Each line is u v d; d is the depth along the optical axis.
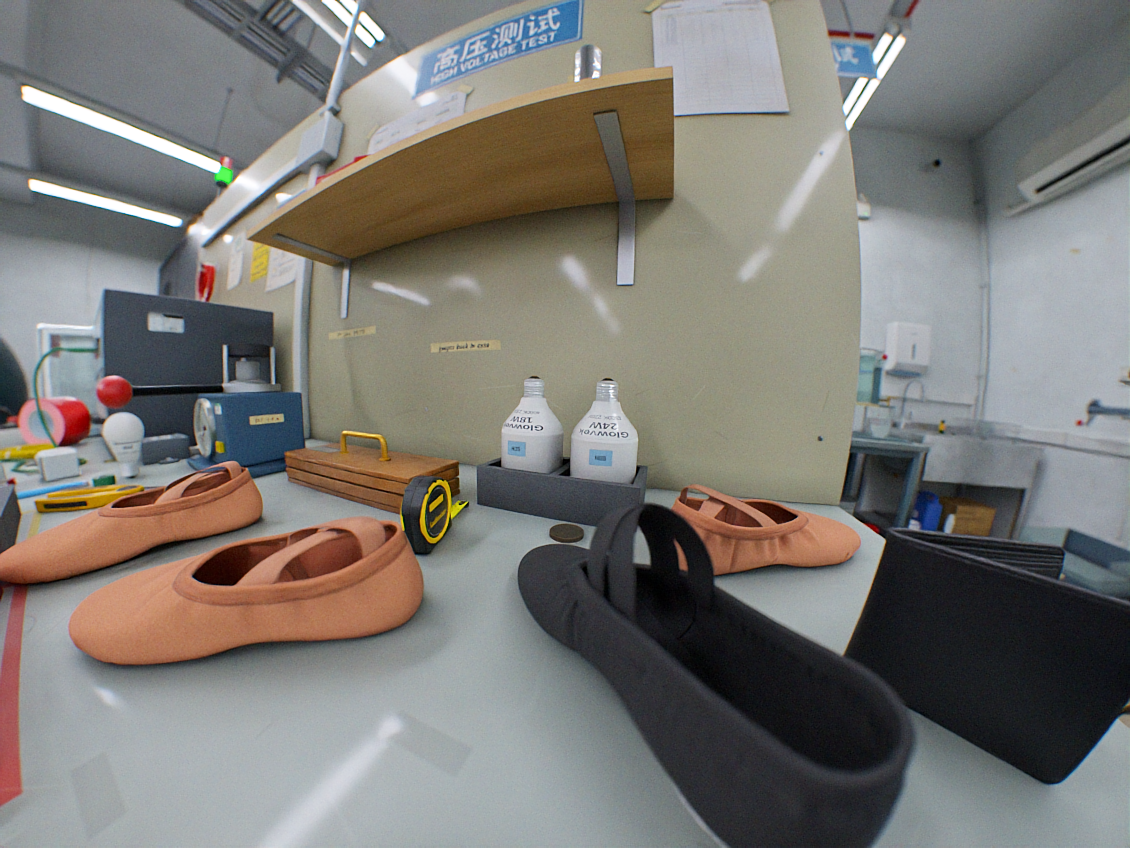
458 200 0.419
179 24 0.615
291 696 0.100
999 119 0.903
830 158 0.316
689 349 0.425
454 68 0.467
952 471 1.208
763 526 0.222
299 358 0.668
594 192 0.401
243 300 0.802
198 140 1.434
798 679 0.092
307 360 0.690
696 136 0.370
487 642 0.159
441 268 0.531
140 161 1.351
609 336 0.457
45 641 0.061
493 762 0.092
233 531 0.227
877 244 1.621
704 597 0.138
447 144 0.294
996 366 1.349
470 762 0.091
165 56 0.730
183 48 0.745
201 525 0.197
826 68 0.284
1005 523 1.216
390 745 0.091
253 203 0.731
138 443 0.300
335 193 0.358
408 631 0.159
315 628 0.129
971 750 0.063
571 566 0.174
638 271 0.430
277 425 0.435
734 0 0.295
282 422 0.443
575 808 0.077
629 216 0.418
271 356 0.444
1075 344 0.800
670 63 0.354
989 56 0.623
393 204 0.412
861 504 1.832
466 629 0.167
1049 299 0.921
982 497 1.427
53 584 0.092
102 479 0.245
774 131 0.334
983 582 0.077
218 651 0.102
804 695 0.089
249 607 0.111
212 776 0.056
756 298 0.386
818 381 0.374
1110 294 0.582
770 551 0.224
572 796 0.081
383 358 0.600
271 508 0.291
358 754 0.084
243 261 0.788
